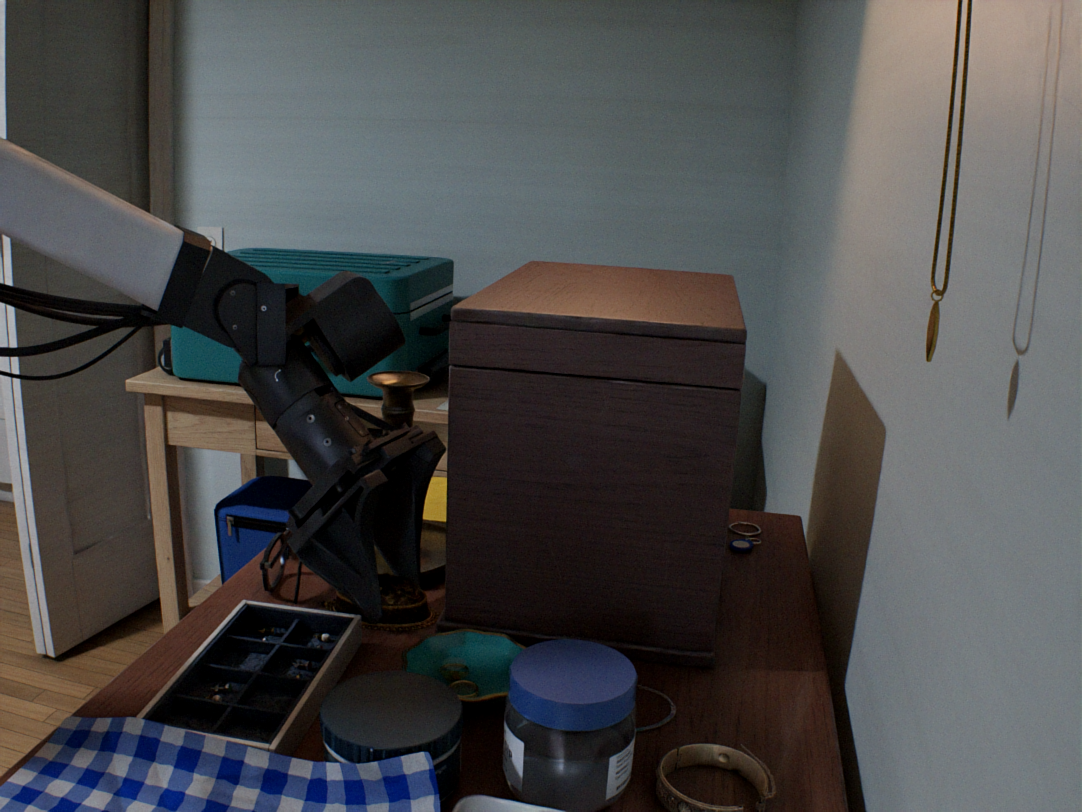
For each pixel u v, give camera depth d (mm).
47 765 502
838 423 849
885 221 677
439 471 1757
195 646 654
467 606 686
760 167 1942
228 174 2181
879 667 548
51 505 2095
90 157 2071
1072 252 294
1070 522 278
